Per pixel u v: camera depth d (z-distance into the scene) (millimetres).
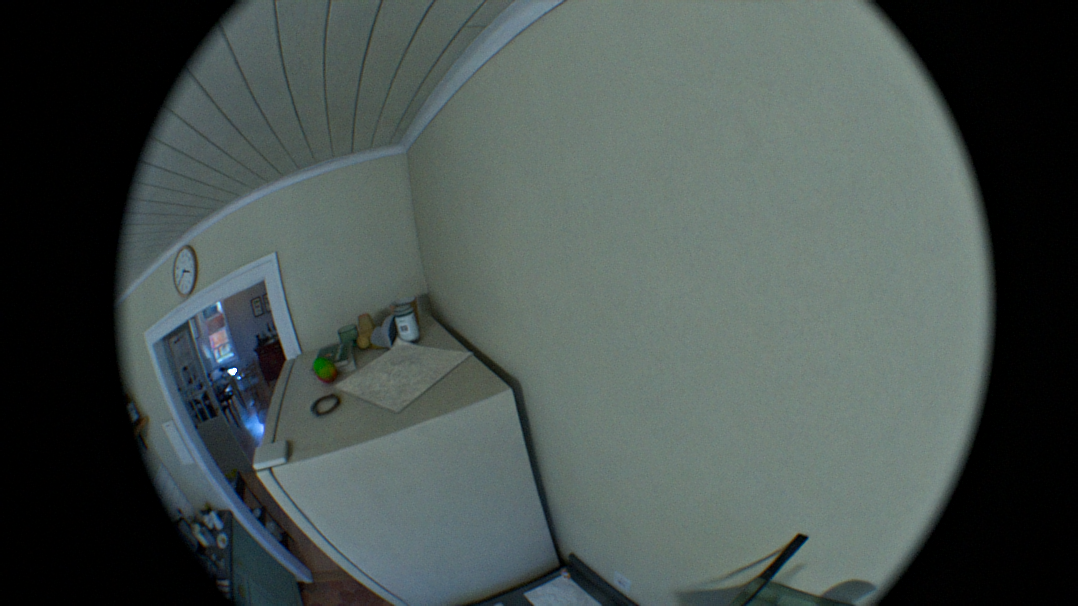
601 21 274
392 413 643
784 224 214
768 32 135
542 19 346
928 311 91
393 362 887
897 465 105
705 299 308
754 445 284
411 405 673
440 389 734
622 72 291
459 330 1097
